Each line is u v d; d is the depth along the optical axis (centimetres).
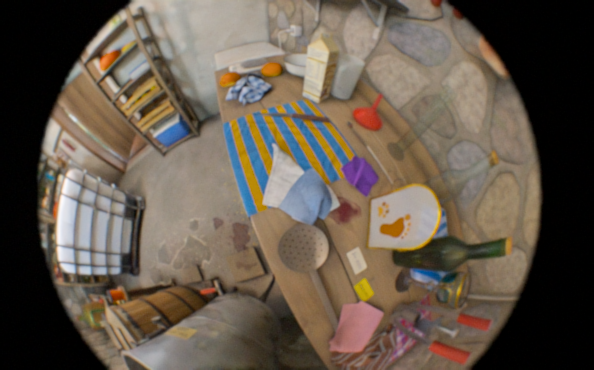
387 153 39.8
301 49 64.2
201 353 13.8
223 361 14.3
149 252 104.9
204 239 113.7
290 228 30.4
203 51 76.9
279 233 32.0
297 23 49.0
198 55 78.3
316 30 44.7
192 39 57.4
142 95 64.4
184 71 86.3
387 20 14.2
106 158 90.6
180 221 117.8
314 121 42.4
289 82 50.6
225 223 118.7
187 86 105.0
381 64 32.4
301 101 45.8
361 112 41.3
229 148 39.0
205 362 11.7
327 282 28.5
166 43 44.2
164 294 53.8
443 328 7.7
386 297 26.3
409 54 19.4
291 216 33.3
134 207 102.0
